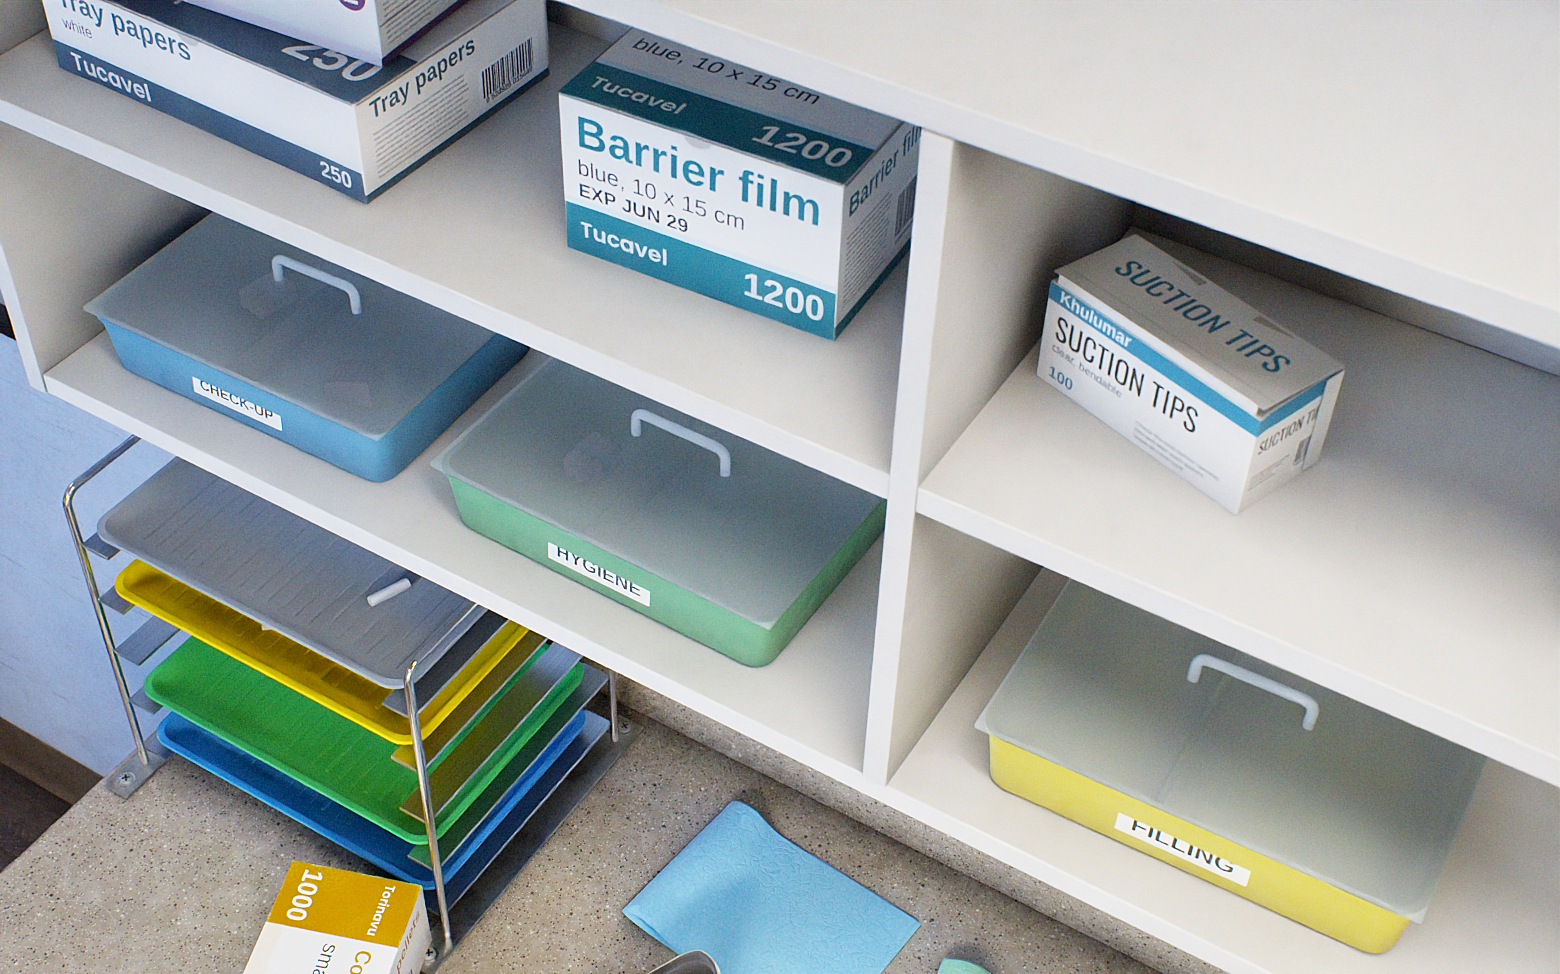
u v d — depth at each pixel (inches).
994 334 46.03
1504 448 46.84
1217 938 49.77
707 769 77.58
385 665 64.89
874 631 57.04
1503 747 40.68
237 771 75.39
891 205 49.26
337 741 73.03
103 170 63.32
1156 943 70.37
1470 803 53.01
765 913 72.73
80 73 57.00
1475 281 34.71
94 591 70.29
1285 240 36.26
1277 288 51.12
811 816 76.04
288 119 52.66
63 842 74.43
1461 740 41.18
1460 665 41.84
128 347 63.29
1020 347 48.26
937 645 52.06
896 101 39.14
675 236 49.58
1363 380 48.53
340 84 51.39
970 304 43.66
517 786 75.12
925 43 40.01
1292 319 50.21
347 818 73.91
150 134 55.09
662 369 48.27
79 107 55.99
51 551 101.75
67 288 63.93
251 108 53.29
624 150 48.65
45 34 58.76
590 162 49.46
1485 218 36.05
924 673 52.00
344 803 70.09
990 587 54.54
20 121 56.26
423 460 61.85
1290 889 49.20
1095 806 51.14
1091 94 38.77
